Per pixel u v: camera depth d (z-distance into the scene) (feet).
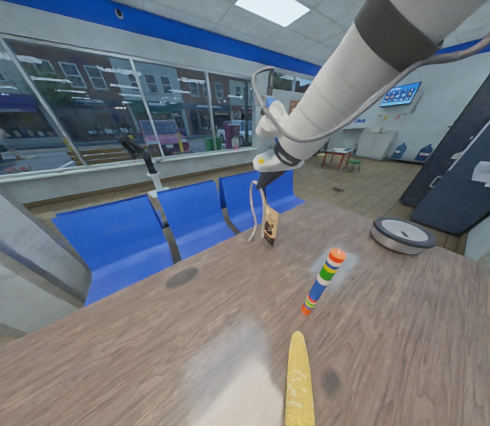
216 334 1.105
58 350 1.044
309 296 1.055
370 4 0.342
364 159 17.060
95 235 2.731
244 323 1.163
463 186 4.984
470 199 4.952
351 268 1.580
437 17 0.307
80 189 9.026
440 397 0.834
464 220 5.194
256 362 0.971
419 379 0.893
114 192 9.906
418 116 13.933
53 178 8.181
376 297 1.314
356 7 7.378
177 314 1.228
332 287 1.402
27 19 5.807
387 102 15.034
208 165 13.071
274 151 0.836
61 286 2.603
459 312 1.199
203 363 0.972
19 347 1.062
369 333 1.092
